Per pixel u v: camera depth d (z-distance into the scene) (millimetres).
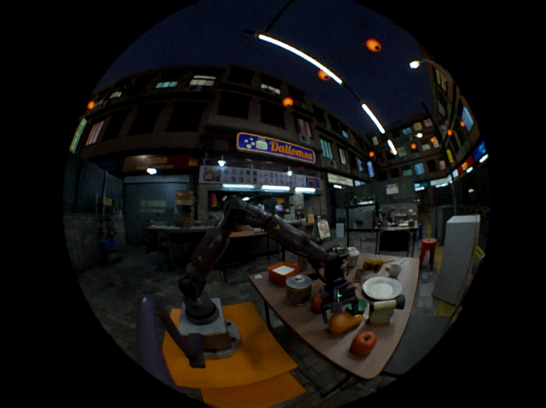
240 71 5129
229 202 332
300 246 295
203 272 296
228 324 346
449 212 919
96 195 720
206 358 149
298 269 580
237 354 213
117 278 615
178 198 3193
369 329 162
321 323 253
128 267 1098
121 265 1006
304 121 7170
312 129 7362
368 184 4879
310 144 7009
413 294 187
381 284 346
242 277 1872
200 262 291
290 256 2904
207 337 196
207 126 3986
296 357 423
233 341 256
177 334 95
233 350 220
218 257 317
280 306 368
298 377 225
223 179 4297
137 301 535
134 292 640
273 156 5553
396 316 151
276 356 218
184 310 269
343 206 2035
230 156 4600
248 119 5138
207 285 1480
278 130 5949
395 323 128
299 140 6327
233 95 4745
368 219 4293
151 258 1925
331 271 269
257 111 5459
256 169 4976
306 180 6251
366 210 4719
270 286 522
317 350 151
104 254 730
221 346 203
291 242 300
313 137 7267
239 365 159
